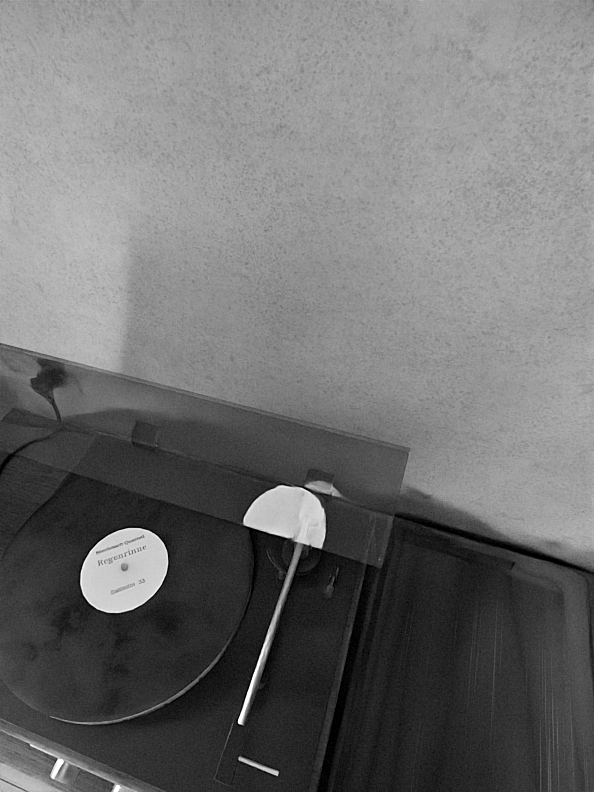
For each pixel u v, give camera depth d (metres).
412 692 0.573
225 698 0.488
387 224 0.412
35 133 0.453
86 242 0.536
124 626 0.513
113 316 0.616
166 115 0.402
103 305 0.606
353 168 0.386
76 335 0.671
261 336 0.559
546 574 0.646
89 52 0.383
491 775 0.522
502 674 0.587
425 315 0.468
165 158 0.431
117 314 0.611
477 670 0.589
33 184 0.499
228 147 0.406
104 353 0.682
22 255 0.585
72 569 0.553
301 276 0.479
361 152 0.375
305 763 0.454
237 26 0.339
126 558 0.562
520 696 0.572
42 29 0.382
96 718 0.458
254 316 0.539
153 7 0.346
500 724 0.553
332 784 0.485
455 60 0.315
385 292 0.463
